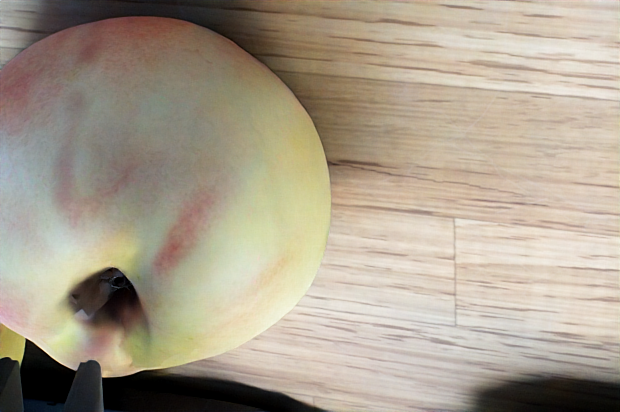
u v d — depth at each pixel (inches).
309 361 14.09
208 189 9.20
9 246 9.38
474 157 11.29
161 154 9.19
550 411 13.60
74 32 10.03
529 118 10.81
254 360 14.34
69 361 10.13
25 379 15.23
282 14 10.70
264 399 14.84
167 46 9.77
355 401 14.40
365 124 11.35
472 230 11.95
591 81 10.36
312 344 13.85
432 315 12.98
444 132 11.17
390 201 11.96
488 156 11.24
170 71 9.56
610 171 10.99
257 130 9.56
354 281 12.92
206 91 9.52
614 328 12.40
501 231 11.86
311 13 10.62
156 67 9.56
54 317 9.69
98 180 9.14
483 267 12.27
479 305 12.68
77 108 9.33
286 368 14.29
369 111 11.23
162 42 9.80
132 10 11.11
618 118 10.56
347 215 12.25
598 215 11.40
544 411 13.63
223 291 9.39
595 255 11.76
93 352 9.98
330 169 11.87
